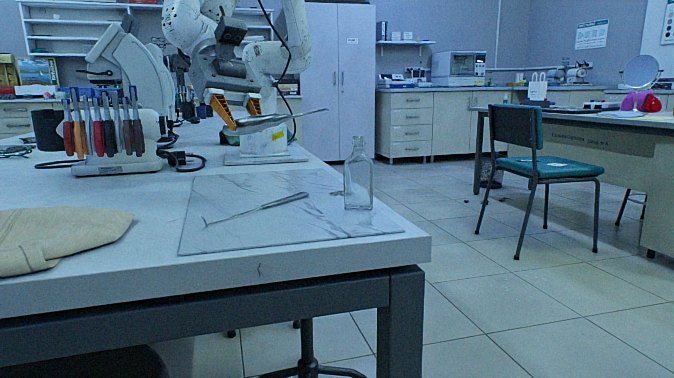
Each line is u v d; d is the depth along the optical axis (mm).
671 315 1814
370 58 5070
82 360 730
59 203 723
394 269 567
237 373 1476
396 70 5614
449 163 5302
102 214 584
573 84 4872
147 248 516
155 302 489
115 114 838
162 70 1610
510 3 5835
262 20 5045
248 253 496
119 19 4664
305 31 1017
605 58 4861
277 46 1054
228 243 519
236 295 503
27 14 4385
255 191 774
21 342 448
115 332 471
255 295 506
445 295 1998
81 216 567
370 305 550
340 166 5196
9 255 451
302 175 907
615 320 1778
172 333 489
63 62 4620
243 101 769
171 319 485
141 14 4713
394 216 628
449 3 5608
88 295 452
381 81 5313
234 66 745
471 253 2486
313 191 769
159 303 485
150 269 463
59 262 478
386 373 589
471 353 1568
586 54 5099
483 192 3872
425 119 5138
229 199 722
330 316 1828
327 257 515
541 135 2259
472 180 4355
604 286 2072
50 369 709
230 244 516
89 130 820
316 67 4926
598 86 4577
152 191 797
